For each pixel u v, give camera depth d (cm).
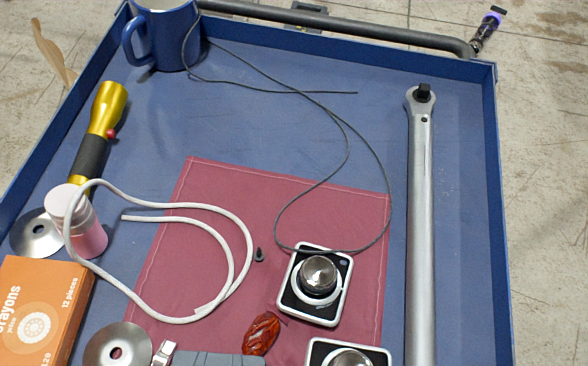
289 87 63.5
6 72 180.1
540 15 216.9
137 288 47.3
